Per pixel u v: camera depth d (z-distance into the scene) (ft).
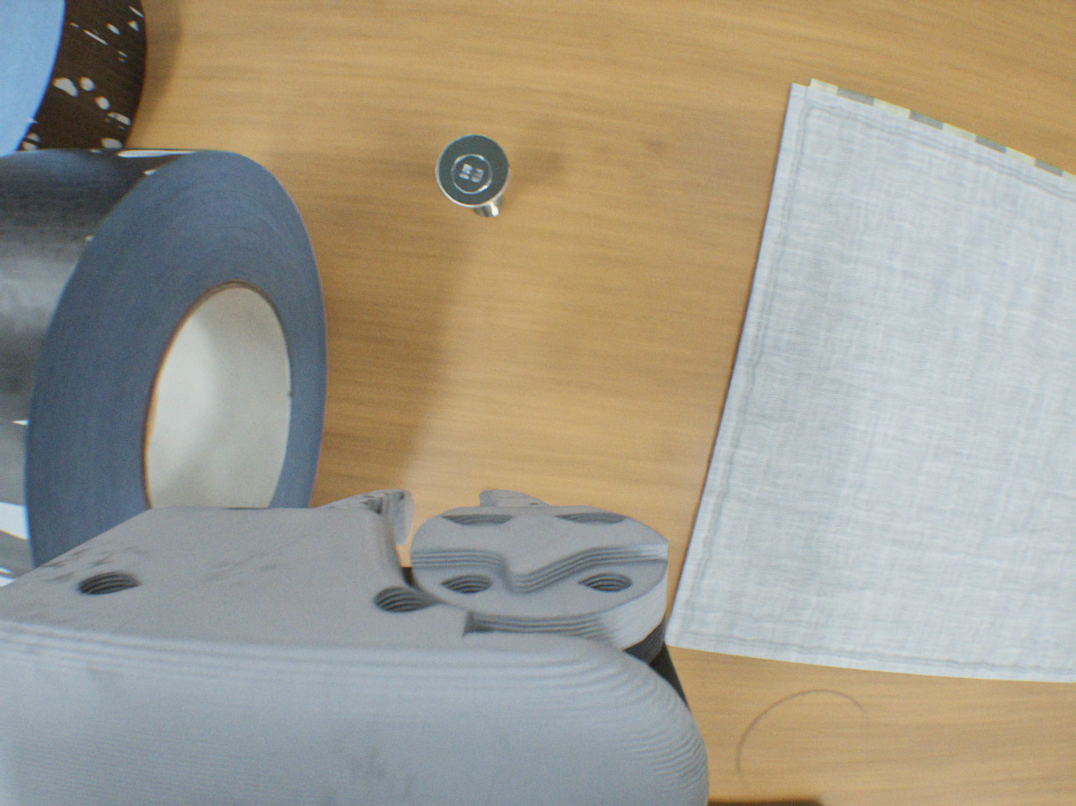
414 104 0.691
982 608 0.772
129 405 0.351
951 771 0.818
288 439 0.630
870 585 0.764
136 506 0.365
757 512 0.749
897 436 0.737
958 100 0.688
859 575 0.762
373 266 0.716
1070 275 0.710
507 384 0.735
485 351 0.729
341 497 0.752
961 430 0.737
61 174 0.336
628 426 0.742
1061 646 0.783
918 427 0.736
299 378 0.642
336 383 0.734
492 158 0.539
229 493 0.593
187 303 0.407
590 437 0.743
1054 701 0.805
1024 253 0.706
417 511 0.755
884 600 0.767
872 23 0.676
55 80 0.537
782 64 0.684
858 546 0.756
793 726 0.800
